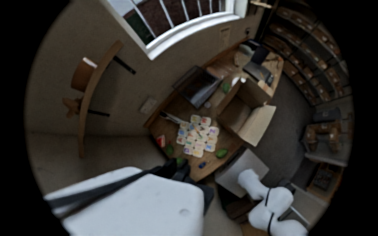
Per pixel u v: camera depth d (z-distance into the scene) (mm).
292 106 836
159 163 628
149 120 644
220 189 834
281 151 812
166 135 639
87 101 67
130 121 483
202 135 545
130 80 290
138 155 504
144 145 664
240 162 426
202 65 604
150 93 465
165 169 90
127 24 113
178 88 580
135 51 200
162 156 755
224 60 632
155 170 77
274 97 1076
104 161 223
